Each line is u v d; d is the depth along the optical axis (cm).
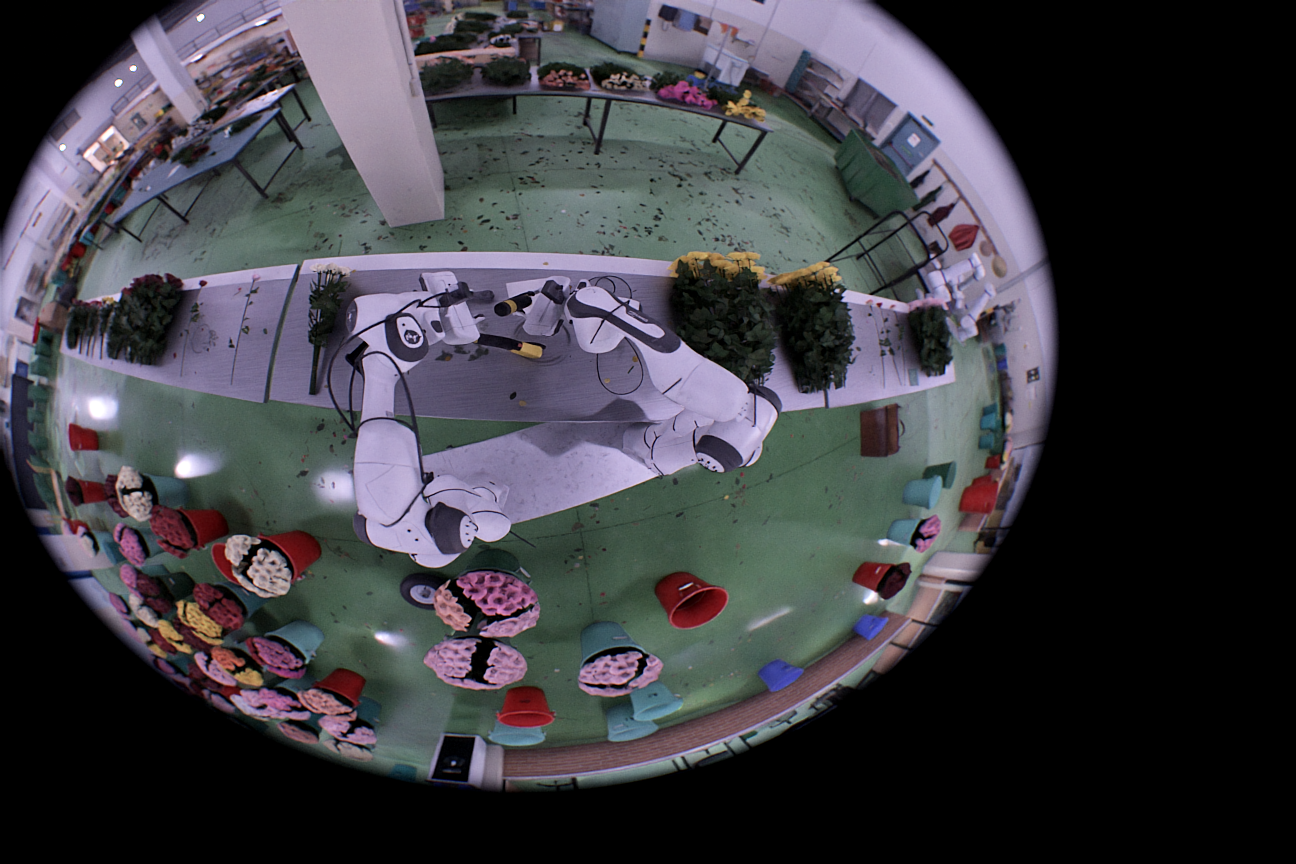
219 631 68.3
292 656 75.6
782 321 118.3
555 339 115.1
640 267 124.8
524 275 123.3
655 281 123.1
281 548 120.5
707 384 51.0
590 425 118.2
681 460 74.4
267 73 273.6
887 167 197.8
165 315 114.2
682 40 333.9
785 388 108.5
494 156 261.2
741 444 48.4
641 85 182.6
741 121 188.8
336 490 170.7
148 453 163.6
